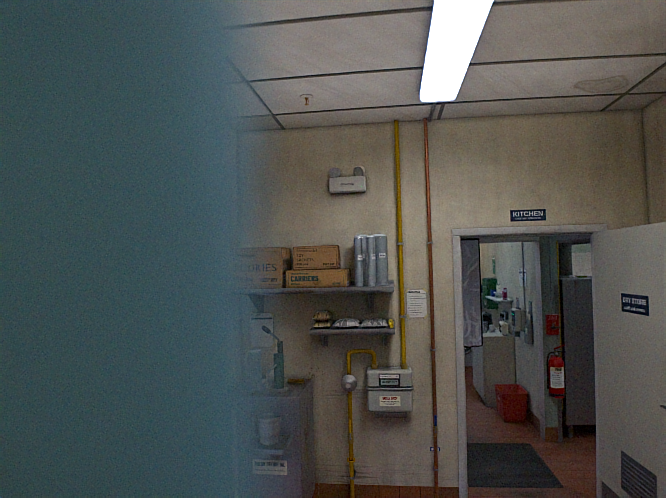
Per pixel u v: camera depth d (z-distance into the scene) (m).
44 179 0.057
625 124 3.290
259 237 3.624
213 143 0.088
